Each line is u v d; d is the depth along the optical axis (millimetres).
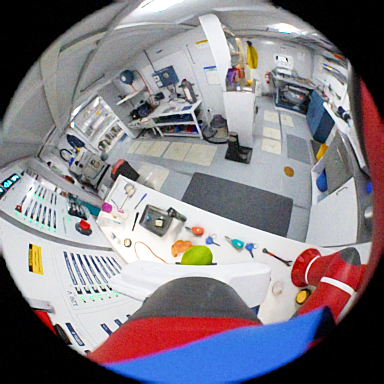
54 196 377
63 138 1882
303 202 1049
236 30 523
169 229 601
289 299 228
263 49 989
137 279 89
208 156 1838
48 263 84
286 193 1193
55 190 1892
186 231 569
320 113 829
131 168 1935
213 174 1665
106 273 255
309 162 1194
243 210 1311
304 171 1189
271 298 276
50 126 607
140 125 2321
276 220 1113
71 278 120
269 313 229
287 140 1486
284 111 1790
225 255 459
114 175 1697
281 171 1334
